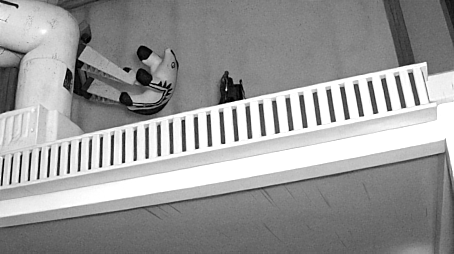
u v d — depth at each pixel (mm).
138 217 767
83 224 787
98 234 833
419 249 1056
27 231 812
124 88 1693
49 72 769
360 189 717
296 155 548
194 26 1709
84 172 571
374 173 670
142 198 597
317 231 877
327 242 943
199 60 1655
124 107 1664
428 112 488
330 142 542
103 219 770
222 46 1648
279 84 1549
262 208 759
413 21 1541
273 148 537
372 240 956
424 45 1502
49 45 788
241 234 864
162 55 1713
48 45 788
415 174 684
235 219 795
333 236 911
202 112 554
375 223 863
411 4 1564
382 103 496
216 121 545
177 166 563
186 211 753
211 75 1607
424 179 702
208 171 572
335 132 514
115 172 569
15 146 674
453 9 1205
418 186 724
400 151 524
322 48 1528
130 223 790
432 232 947
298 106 523
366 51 1487
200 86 1618
